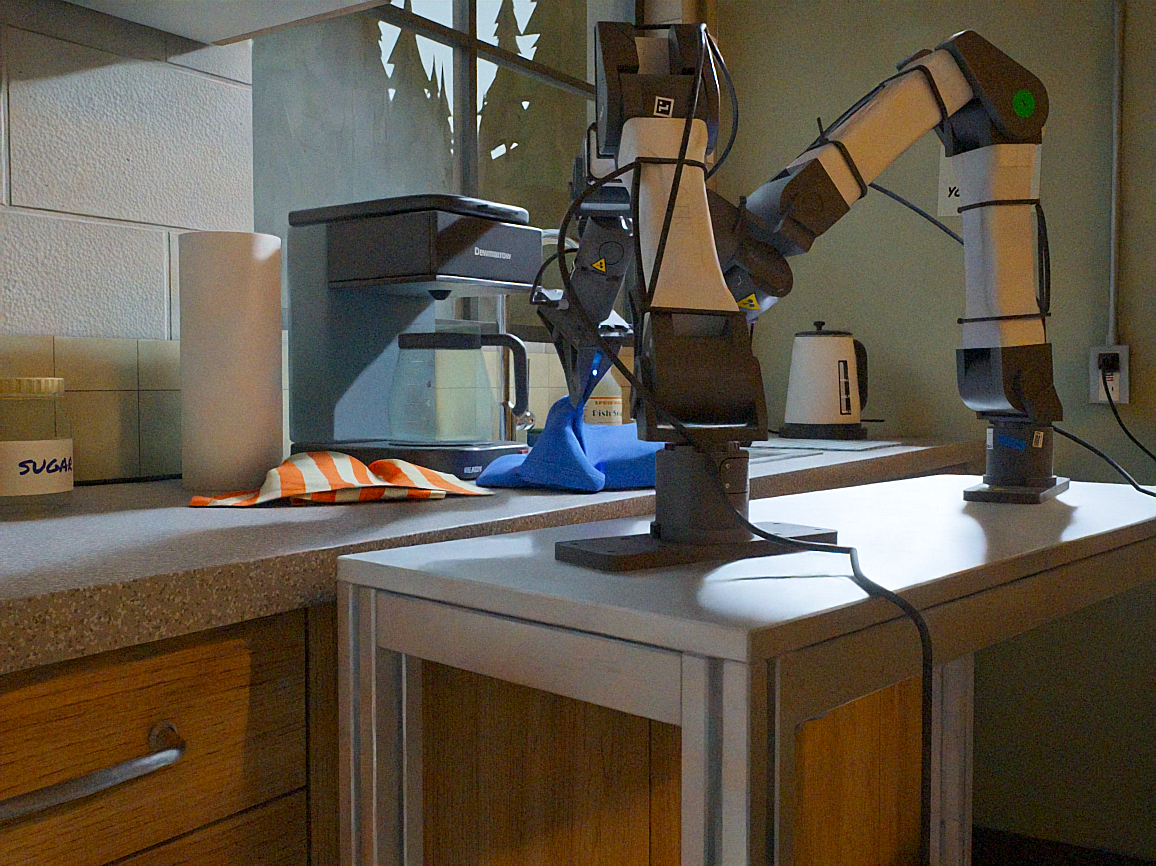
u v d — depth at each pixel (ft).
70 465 3.448
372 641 2.337
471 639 2.129
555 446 3.953
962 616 2.233
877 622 1.971
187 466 4.059
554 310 4.013
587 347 3.952
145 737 2.382
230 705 2.566
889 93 3.443
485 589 2.087
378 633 2.331
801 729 5.051
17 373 4.072
